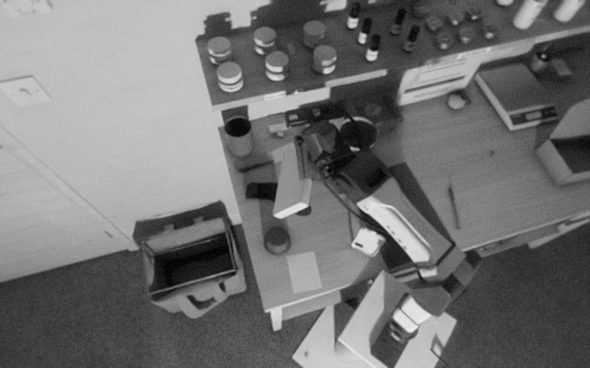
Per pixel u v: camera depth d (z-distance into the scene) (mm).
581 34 1456
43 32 820
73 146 1161
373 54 899
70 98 997
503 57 1434
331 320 1800
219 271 1918
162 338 1756
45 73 909
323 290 1019
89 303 1828
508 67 1401
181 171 1463
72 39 854
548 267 1963
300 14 979
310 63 917
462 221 1129
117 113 1094
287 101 1278
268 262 1054
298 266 1050
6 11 760
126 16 844
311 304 1606
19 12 747
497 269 1953
